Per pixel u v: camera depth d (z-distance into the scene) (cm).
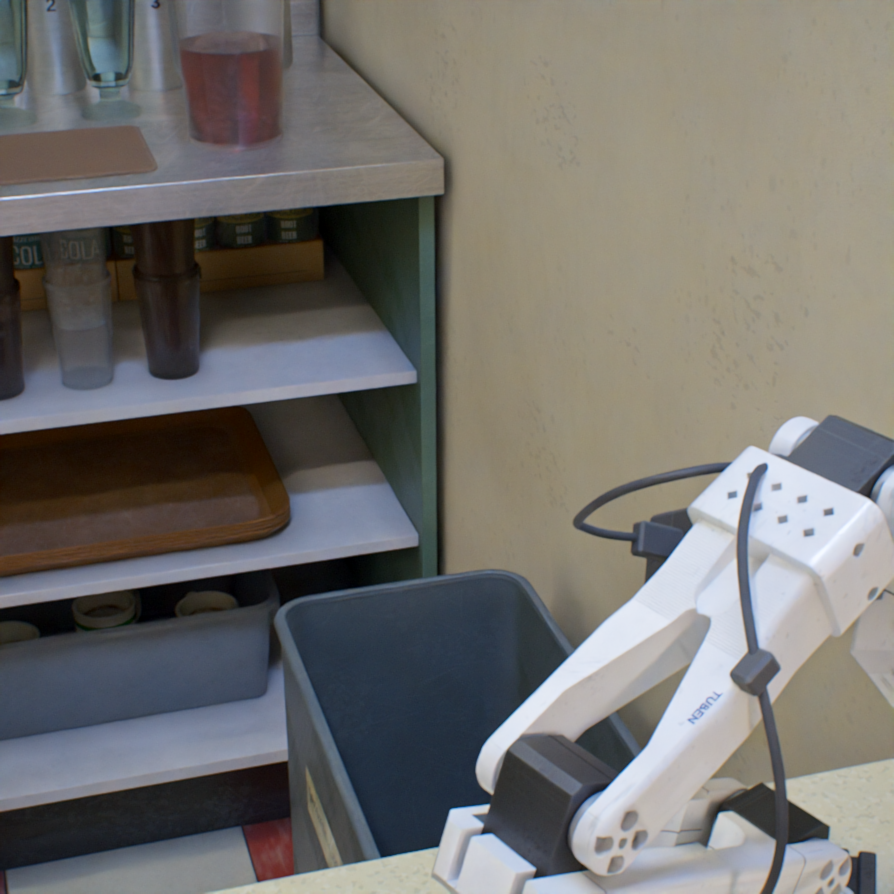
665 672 51.8
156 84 209.3
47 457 225.7
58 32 204.8
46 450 227.5
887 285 100.5
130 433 232.2
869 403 104.4
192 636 218.1
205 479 219.9
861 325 104.1
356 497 219.1
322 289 224.3
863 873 75.8
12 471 222.1
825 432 52.8
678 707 48.5
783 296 113.6
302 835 163.2
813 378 111.0
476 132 175.1
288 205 181.3
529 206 161.8
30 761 214.3
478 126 174.1
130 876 217.1
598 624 158.5
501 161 168.3
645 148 132.9
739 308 120.4
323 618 163.6
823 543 49.2
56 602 240.5
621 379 144.5
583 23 142.1
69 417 190.6
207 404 194.7
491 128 170.0
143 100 206.1
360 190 182.9
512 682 171.2
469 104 176.1
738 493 51.7
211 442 229.6
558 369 159.9
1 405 192.1
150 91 209.9
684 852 56.0
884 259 100.4
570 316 154.8
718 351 124.7
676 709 48.5
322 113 200.6
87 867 218.7
